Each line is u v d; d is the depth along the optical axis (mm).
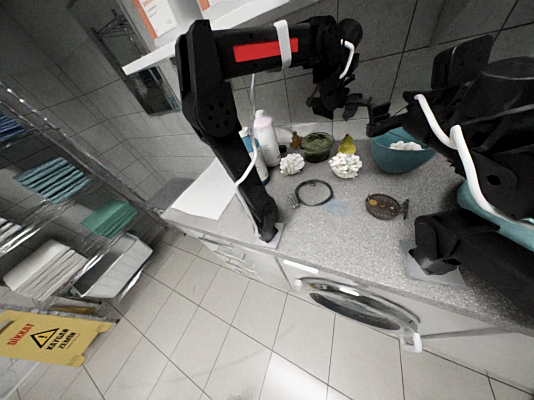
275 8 307
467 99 190
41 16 909
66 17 854
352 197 518
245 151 284
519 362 467
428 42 464
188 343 1115
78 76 1160
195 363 1031
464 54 199
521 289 187
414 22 448
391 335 895
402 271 350
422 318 531
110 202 1407
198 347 1085
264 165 625
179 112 1040
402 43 483
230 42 199
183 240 1790
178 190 1380
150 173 1796
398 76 538
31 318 1045
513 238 285
